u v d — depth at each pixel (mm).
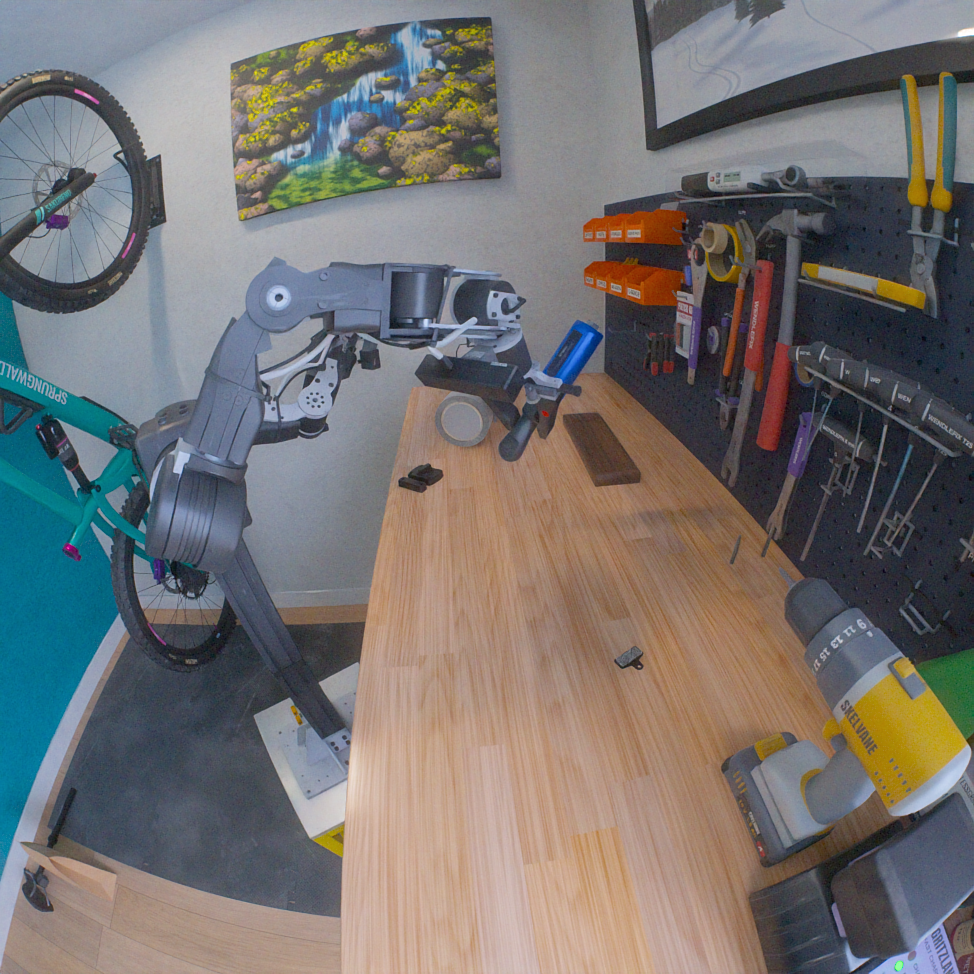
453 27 758
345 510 1612
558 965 183
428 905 231
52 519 1223
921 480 301
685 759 331
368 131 922
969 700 168
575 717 388
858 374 308
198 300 1125
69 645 1199
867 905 105
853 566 412
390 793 322
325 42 727
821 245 378
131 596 884
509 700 412
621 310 1103
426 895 239
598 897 231
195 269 1068
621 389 1183
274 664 630
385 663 456
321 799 696
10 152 540
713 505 681
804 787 221
